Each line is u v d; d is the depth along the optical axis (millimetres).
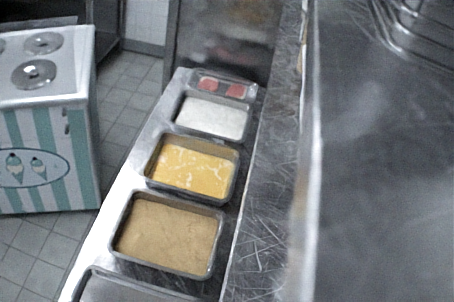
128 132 2670
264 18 1606
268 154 705
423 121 198
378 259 127
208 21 1670
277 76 902
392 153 171
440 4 222
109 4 3098
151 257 1067
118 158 2482
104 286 996
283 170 683
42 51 1667
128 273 1046
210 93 1609
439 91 231
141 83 3099
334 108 188
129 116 2789
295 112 812
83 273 994
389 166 164
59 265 1859
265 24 1626
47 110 1493
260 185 648
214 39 1732
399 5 237
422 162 171
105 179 2339
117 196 1233
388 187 154
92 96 1870
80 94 1506
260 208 614
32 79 1503
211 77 1784
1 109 1403
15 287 1695
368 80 217
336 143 168
